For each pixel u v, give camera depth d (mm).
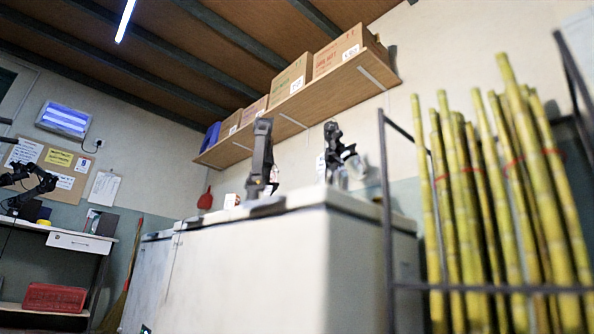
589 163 792
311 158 1901
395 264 909
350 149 1286
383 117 961
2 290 1902
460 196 760
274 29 2005
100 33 2152
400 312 859
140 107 2985
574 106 791
